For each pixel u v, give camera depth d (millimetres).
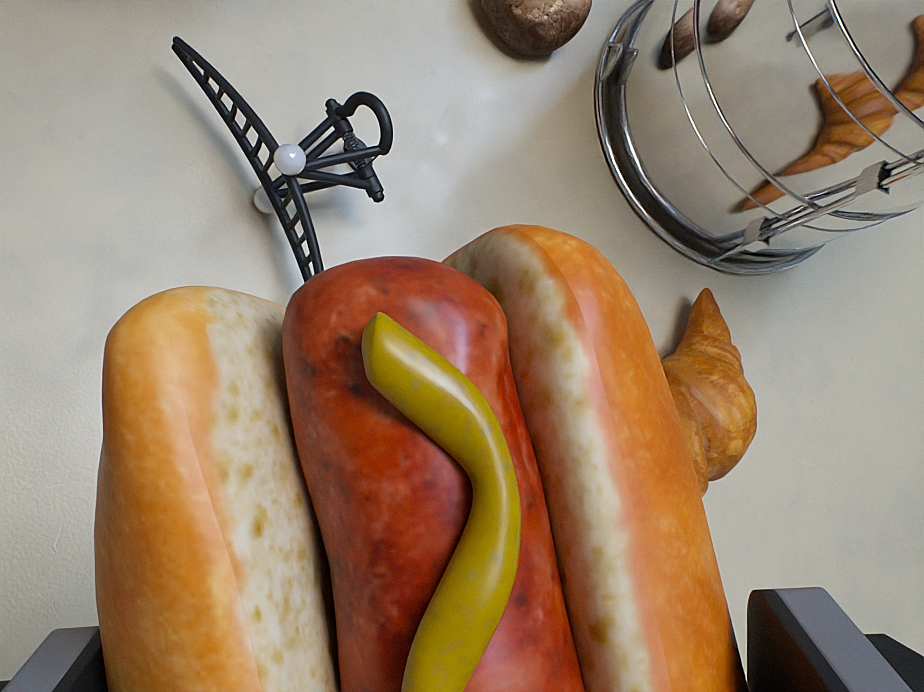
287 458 89
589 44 428
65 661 92
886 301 466
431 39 399
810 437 435
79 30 346
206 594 78
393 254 375
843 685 80
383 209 377
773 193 368
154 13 357
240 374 85
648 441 87
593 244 410
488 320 84
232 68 365
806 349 443
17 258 325
